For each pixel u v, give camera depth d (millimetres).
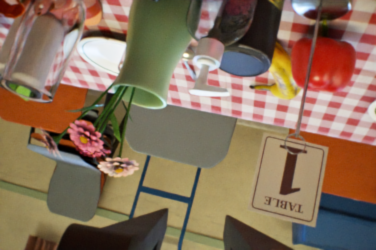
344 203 2120
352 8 480
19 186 2966
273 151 429
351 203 2116
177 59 470
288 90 651
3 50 670
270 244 143
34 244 2733
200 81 382
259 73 482
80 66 888
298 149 429
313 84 519
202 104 891
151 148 1401
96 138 399
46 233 2841
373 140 823
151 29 449
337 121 797
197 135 1382
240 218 2689
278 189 417
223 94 376
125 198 2843
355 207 2107
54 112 1456
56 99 1460
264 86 740
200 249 2661
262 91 772
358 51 563
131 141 1411
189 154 1381
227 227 177
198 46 391
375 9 470
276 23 469
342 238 2076
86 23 670
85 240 112
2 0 510
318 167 422
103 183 2721
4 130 3156
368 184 1221
